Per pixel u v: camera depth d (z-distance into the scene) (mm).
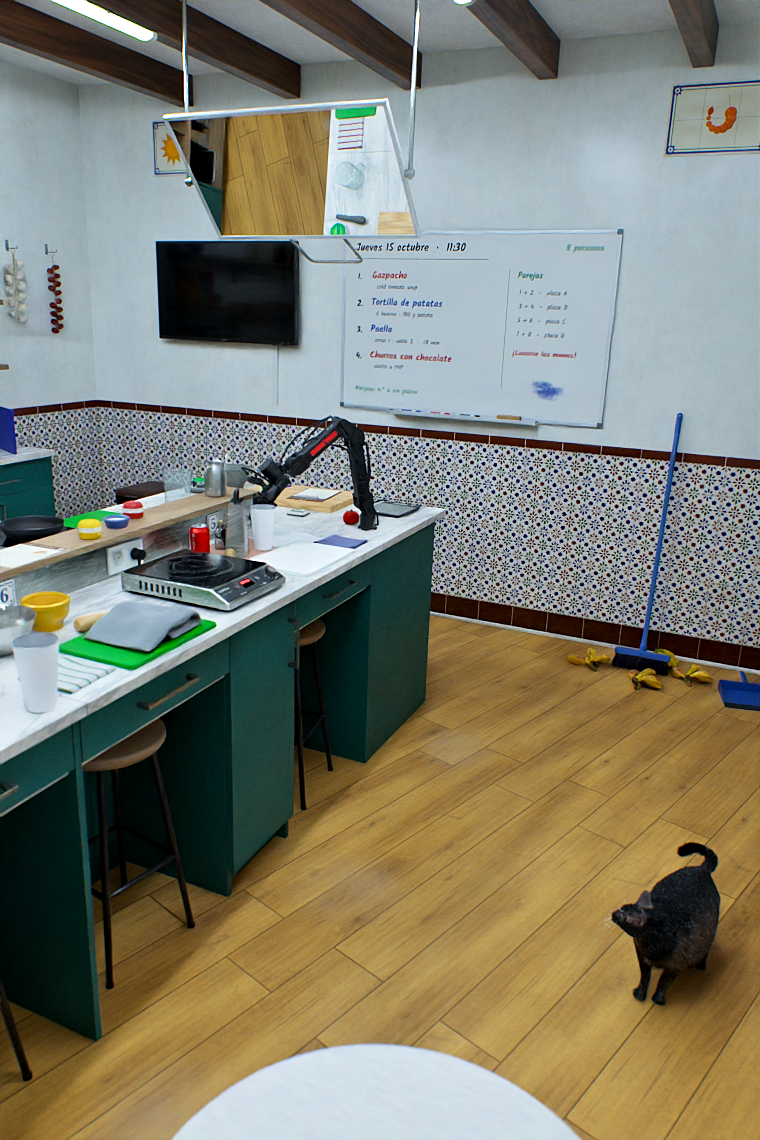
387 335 4760
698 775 3381
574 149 4137
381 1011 2190
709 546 4329
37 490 4790
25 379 5177
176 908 2539
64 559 2401
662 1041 2128
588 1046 2106
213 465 3126
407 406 4816
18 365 5114
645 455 4341
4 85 4738
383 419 4911
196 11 3787
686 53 3846
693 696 4092
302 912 2540
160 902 2562
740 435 4147
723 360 4095
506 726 3731
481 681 4180
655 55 3898
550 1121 1226
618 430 4380
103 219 5368
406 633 3590
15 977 2146
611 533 4520
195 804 2553
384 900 2603
